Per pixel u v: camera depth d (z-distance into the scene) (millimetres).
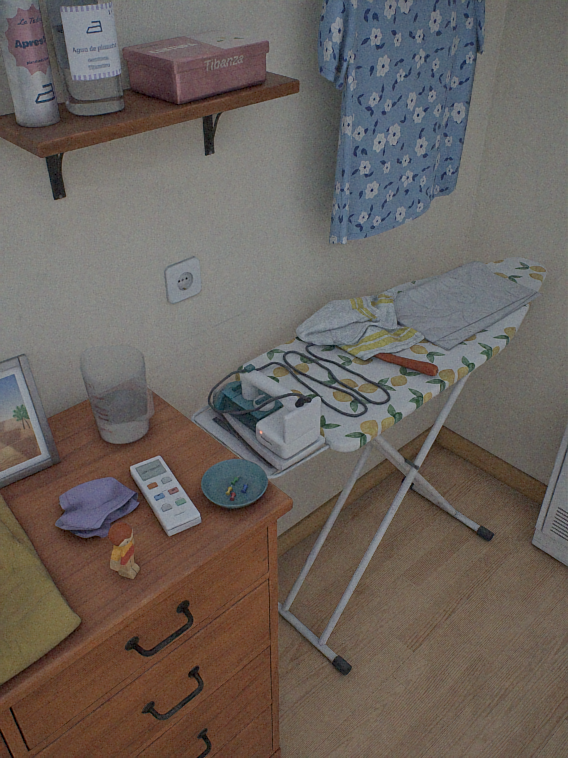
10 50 957
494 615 2068
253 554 1213
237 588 1226
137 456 1266
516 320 1752
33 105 999
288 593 2129
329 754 1747
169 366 1548
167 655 1168
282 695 1870
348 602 2104
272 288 1671
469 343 1669
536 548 2268
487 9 1773
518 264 1993
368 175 1545
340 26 1290
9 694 908
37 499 1181
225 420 1451
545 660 1952
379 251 1907
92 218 1255
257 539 1201
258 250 1582
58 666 947
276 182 1529
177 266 1425
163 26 1189
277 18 1343
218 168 1402
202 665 1259
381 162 1546
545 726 1804
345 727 1802
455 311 1776
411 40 1439
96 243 1283
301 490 2175
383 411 1464
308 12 1387
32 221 1179
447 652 1972
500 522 2357
